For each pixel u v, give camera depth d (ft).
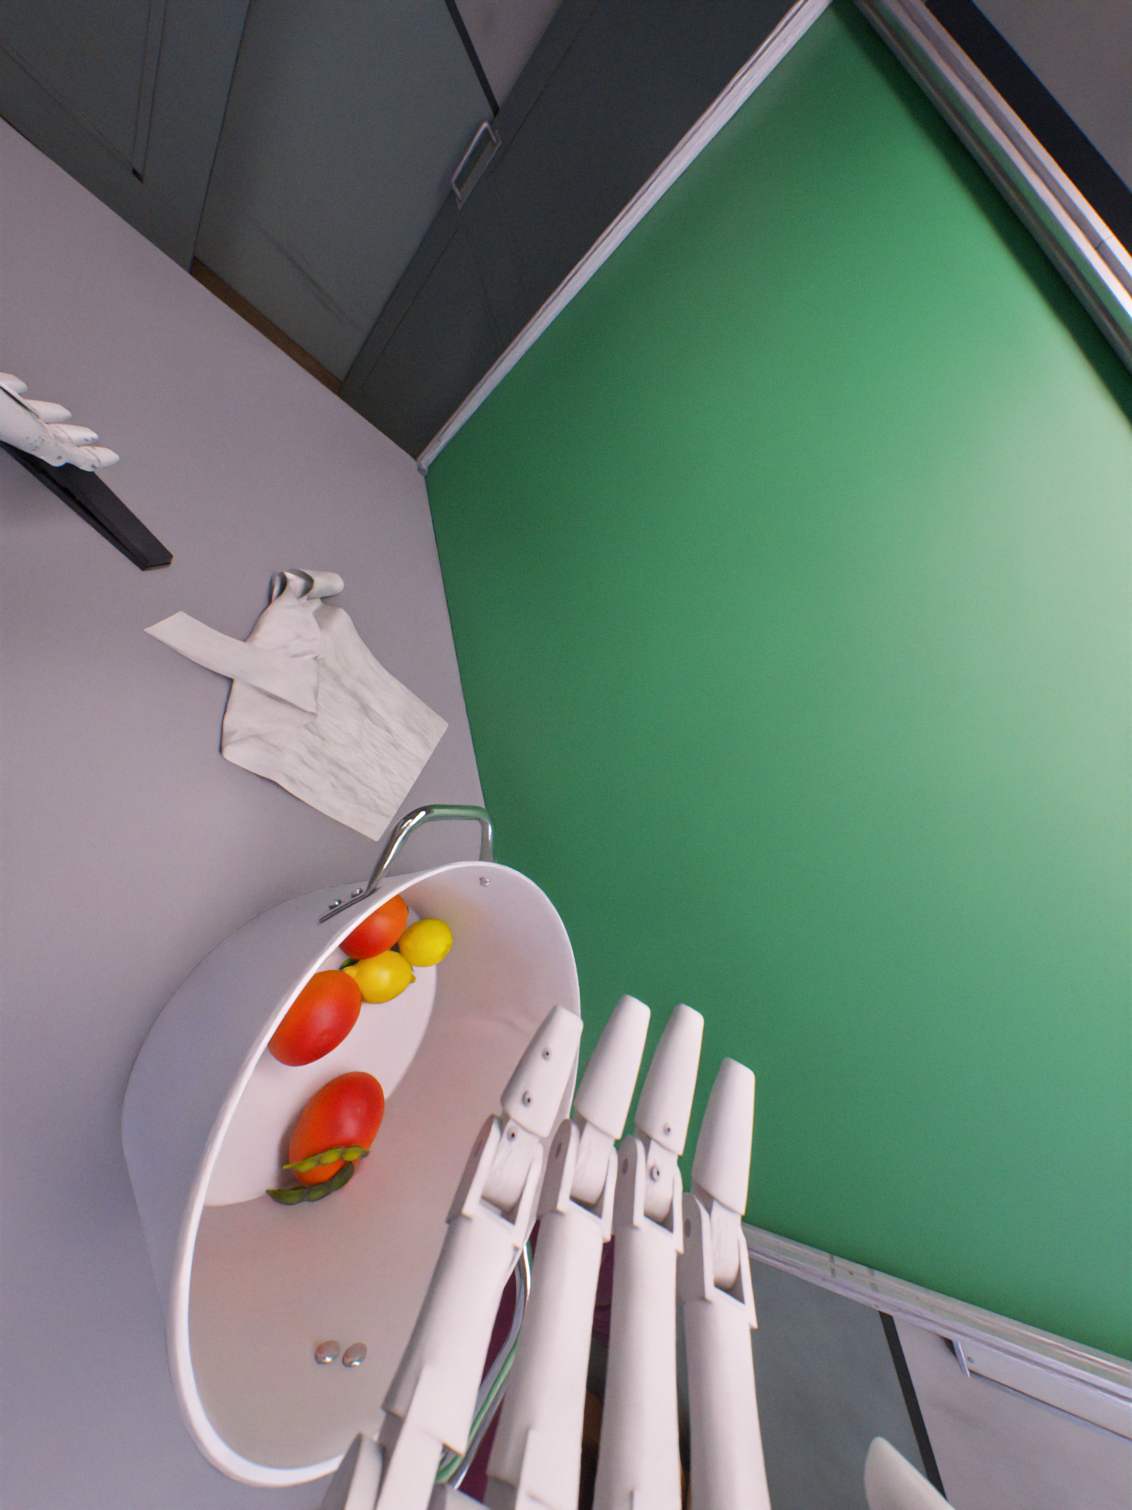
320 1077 1.101
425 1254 0.730
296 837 1.264
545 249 3.114
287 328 4.368
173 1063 0.639
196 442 1.328
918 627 1.093
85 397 1.078
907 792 1.105
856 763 1.181
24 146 1.101
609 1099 0.261
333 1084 1.028
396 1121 1.130
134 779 0.958
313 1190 0.888
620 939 1.656
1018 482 0.969
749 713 1.369
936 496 1.068
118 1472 0.641
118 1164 0.755
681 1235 0.231
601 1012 1.705
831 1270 1.134
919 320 1.086
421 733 1.886
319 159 3.301
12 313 0.982
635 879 1.620
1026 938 0.952
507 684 2.072
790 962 1.275
